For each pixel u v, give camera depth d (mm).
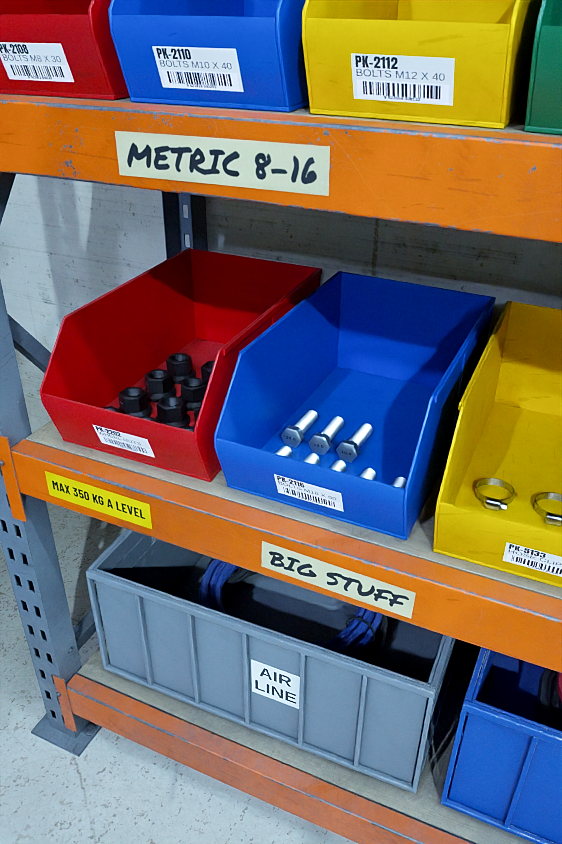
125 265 1290
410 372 1003
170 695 1062
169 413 888
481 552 681
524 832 882
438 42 477
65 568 1516
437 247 1032
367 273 1098
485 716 809
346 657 873
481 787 883
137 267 1281
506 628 665
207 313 1101
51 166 636
